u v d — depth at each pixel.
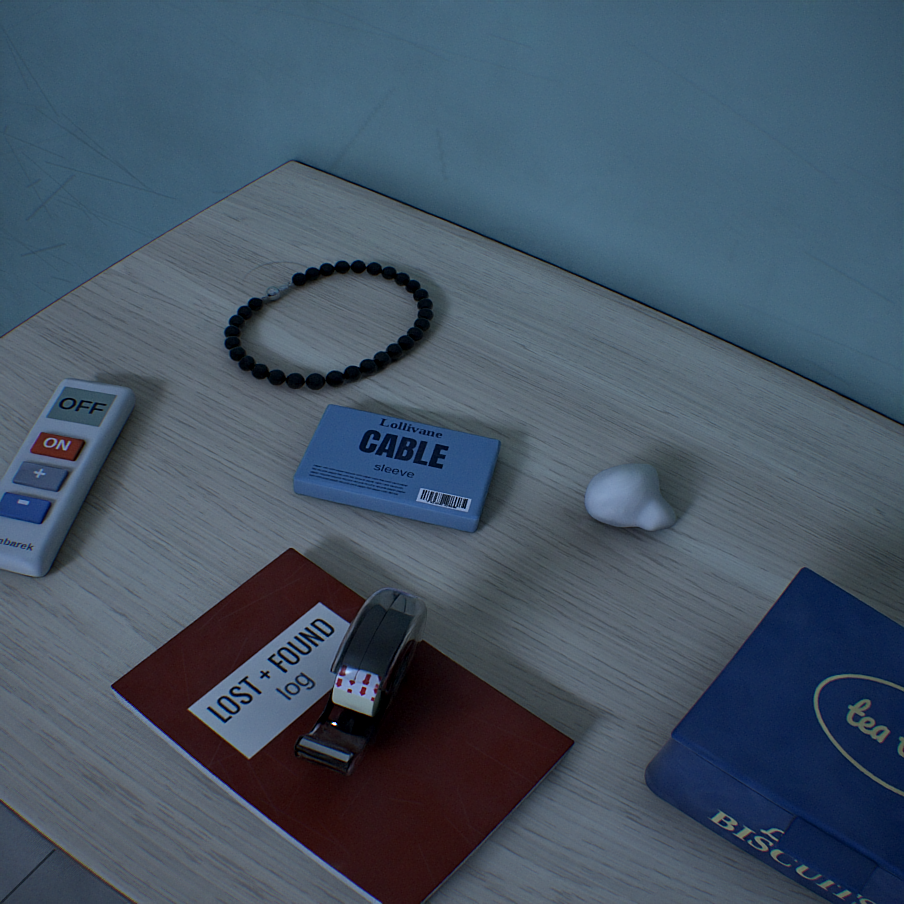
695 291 0.715
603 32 0.607
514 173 0.730
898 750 0.410
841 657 0.446
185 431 0.604
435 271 0.743
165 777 0.445
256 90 0.810
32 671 0.475
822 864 0.371
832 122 0.564
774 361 0.718
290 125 0.818
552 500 0.597
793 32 0.535
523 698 0.500
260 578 0.514
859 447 0.659
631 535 0.584
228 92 0.829
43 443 0.556
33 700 0.464
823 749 0.409
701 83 0.596
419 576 0.547
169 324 0.671
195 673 0.470
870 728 0.418
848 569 0.581
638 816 0.457
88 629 0.498
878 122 0.545
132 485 0.569
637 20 0.587
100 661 0.486
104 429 0.574
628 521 0.567
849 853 0.375
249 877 0.415
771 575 0.573
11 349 0.638
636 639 0.532
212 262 0.724
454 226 0.788
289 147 0.838
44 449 0.553
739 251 0.670
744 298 0.695
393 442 0.592
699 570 0.570
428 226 0.784
